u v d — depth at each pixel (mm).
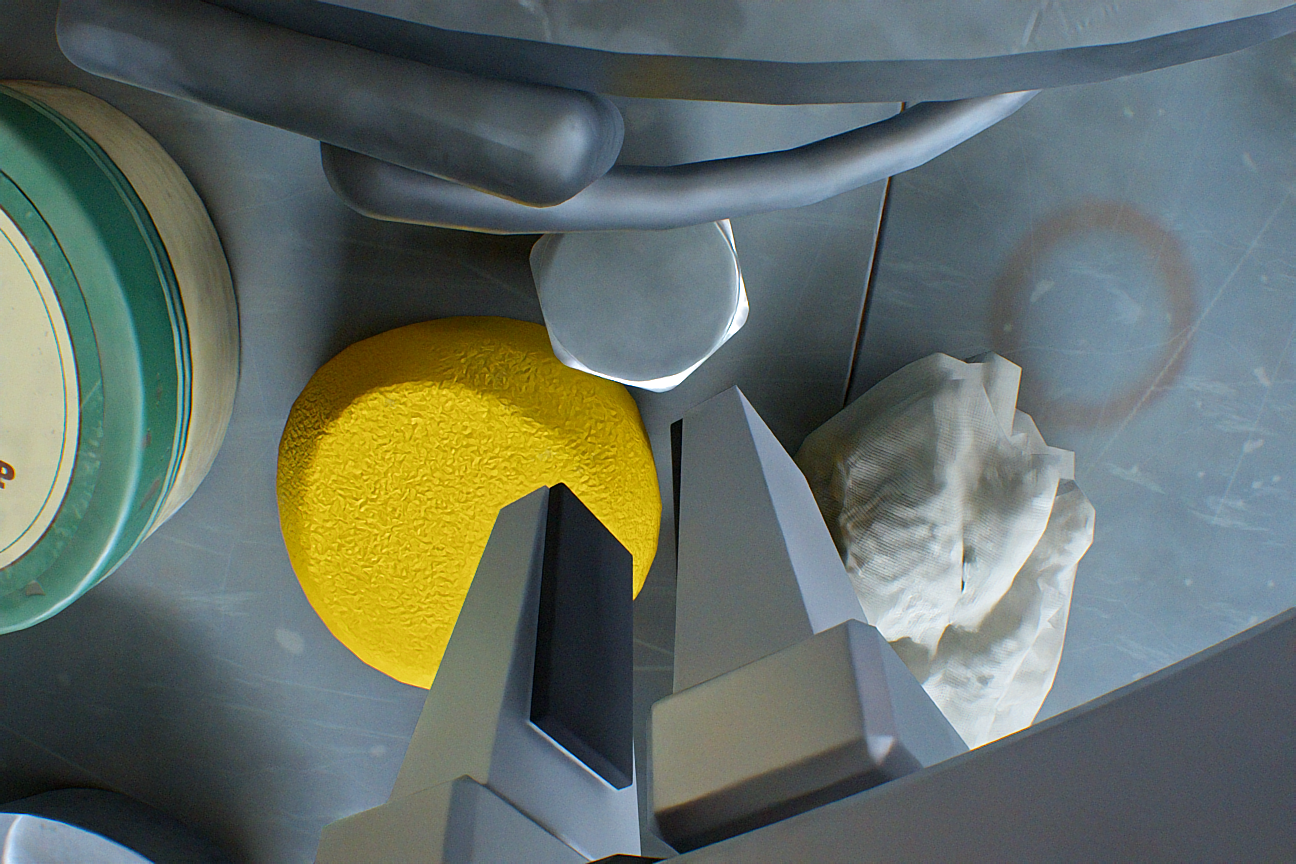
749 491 92
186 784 228
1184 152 177
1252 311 185
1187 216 180
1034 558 168
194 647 217
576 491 168
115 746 227
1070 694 210
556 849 84
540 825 86
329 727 221
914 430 162
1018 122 178
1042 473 159
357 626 177
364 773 224
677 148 182
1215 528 198
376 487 169
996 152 179
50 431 159
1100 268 184
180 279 171
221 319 186
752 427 101
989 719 169
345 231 189
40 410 158
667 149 183
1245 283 183
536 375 168
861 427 170
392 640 177
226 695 220
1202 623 204
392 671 183
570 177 56
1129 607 204
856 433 169
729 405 105
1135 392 191
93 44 54
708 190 86
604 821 94
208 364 181
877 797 51
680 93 54
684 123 181
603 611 109
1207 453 193
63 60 181
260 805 229
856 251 186
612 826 95
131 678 220
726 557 87
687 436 105
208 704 221
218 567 211
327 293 193
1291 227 179
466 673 96
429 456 167
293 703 219
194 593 213
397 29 50
